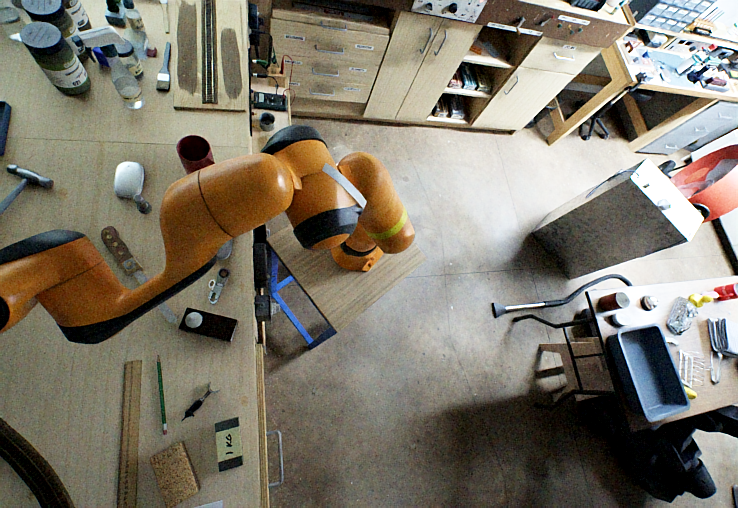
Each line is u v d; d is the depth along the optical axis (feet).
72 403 2.482
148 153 3.202
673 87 7.881
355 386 6.343
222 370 2.814
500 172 8.994
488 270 7.937
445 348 7.057
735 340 5.695
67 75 2.984
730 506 7.747
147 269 2.894
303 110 7.514
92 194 2.957
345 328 6.627
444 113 8.394
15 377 2.439
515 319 7.650
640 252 6.822
